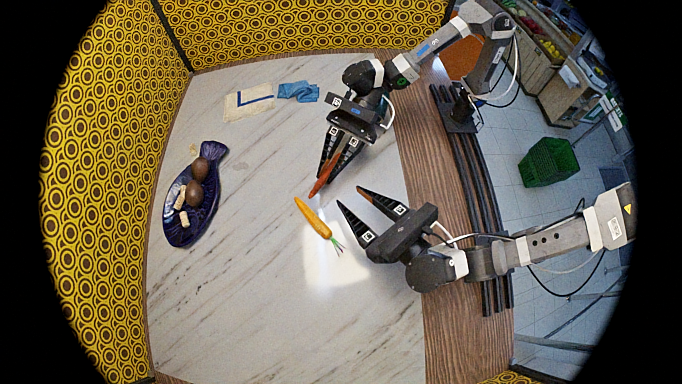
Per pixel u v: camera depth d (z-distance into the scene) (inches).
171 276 20.83
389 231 16.54
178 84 29.54
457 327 19.17
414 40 32.01
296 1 24.75
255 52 32.41
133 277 18.96
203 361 17.54
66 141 10.19
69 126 10.32
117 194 18.10
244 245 22.40
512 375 14.86
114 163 17.60
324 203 24.05
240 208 23.84
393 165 25.65
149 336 17.81
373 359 18.34
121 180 18.84
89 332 9.73
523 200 61.74
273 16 26.59
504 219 59.58
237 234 22.80
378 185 24.77
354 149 26.38
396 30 30.30
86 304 10.67
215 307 19.93
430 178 25.11
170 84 27.37
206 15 23.58
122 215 18.74
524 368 14.33
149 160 24.19
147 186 23.76
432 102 29.35
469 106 23.24
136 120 20.94
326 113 28.33
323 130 27.36
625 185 5.42
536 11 60.39
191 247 22.15
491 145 69.13
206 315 19.54
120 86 16.90
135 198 21.29
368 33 30.98
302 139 26.91
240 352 18.32
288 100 29.26
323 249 22.34
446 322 19.45
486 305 19.11
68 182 10.78
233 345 18.55
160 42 22.50
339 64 31.99
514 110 76.22
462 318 19.49
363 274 21.45
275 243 22.52
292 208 23.86
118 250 17.33
